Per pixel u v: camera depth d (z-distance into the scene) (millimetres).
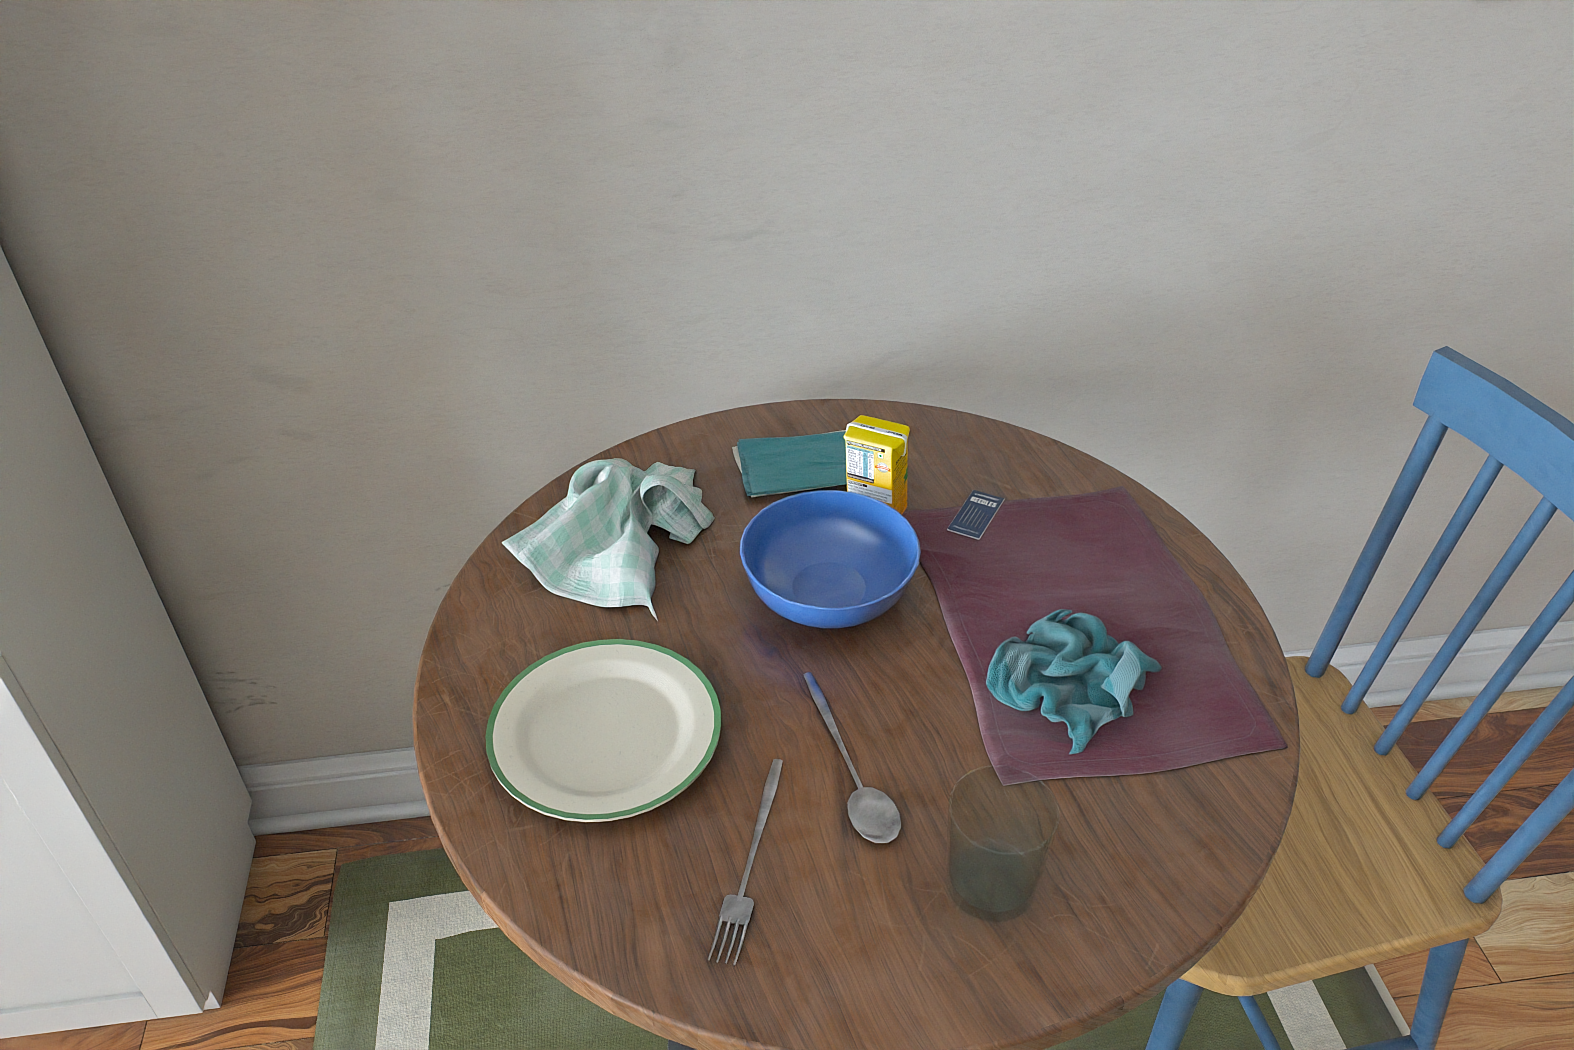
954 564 1246
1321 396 1675
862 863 987
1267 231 1497
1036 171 1403
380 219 1331
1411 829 1362
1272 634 1177
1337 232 1511
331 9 1190
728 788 1043
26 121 1217
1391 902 1294
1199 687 1123
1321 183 1465
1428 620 2012
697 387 1526
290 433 1487
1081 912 954
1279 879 1315
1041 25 1297
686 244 1400
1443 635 2040
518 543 1273
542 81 1262
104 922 1461
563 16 1224
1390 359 1651
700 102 1298
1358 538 1865
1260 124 1404
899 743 1079
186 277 1343
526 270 1393
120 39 1181
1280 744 1073
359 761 1862
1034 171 1403
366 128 1267
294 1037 1661
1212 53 1342
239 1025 1673
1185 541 1277
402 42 1219
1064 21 1297
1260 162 1435
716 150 1334
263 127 1252
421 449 1528
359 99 1248
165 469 1495
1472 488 1298
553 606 1207
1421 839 1352
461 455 1542
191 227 1308
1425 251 1547
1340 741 1455
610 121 1298
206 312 1372
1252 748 1070
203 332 1387
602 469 1324
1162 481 1734
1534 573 1974
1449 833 1333
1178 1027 1313
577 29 1234
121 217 1291
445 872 1849
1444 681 2100
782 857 992
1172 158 1416
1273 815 1021
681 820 1019
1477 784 1971
